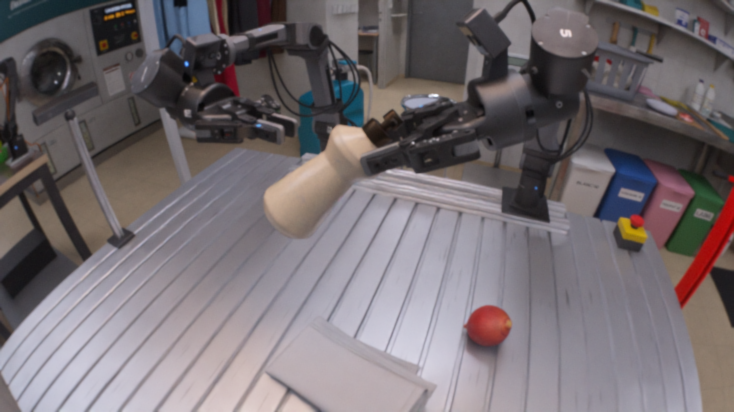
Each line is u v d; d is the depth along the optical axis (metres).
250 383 0.463
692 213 1.519
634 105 1.365
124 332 0.518
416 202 0.886
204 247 0.719
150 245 0.716
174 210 0.836
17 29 1.427
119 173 2.559
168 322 0.543
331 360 0.458
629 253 0.703
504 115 0.274
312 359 0.468
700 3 1.213
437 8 4.295
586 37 0.215
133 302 0.572
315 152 2.481
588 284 0.622
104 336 0.496
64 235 1.831
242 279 0.643
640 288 0.608
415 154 0.272
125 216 2.034
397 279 0.652
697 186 1.495
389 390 0.399
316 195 0.332
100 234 1.862
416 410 0.382
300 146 2.644
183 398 0.427
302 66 2.622
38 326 0.476
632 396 0.402
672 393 0.382
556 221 0.756
